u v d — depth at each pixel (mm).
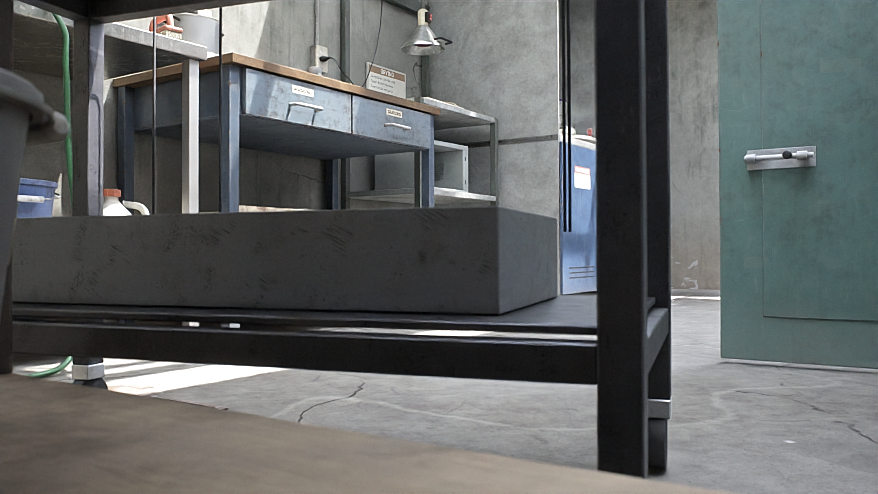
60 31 1911
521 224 781
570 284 3845
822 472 958
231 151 2306
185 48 2156
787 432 1172
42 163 2416
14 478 376
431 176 3195
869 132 1709
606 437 586
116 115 2637
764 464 998
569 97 1063
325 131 2667
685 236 5510
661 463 953
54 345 773
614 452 584
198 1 1203
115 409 545
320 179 3496
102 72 1303
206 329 718
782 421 1247
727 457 1034
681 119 5530
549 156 3814
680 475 954
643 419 578
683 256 5517
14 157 438
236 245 791
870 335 1709
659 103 966
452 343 630
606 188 588
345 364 663
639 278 579
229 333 703
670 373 965
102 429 483
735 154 1886
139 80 2535
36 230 882
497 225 698
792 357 1806
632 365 580
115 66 2323
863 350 1717
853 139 1728
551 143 3809
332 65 3571
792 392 1500
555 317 683
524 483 369
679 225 5535
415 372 641
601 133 590
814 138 1777
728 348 1893
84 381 1269
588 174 4049
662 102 965
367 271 741
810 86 1782
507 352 615
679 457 1037
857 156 1723
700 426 1219
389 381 1663
